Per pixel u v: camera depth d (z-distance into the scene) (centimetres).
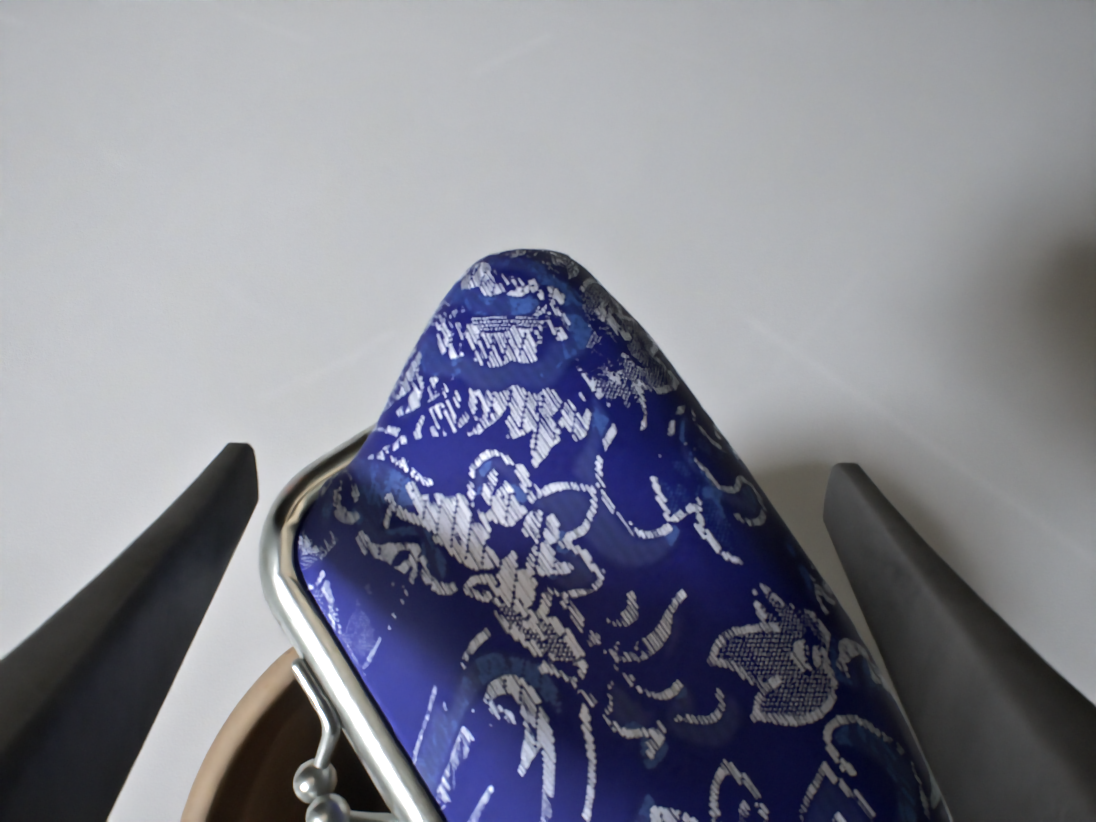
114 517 28.2
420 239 31.9
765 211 33.4
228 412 29.5
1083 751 7.1
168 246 31.1
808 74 35.5
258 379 29.9
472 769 11.1
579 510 10.8
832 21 36.4
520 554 10.7
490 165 33.1
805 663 10.5
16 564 27.5
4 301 30.0
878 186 34.2
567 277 12.3
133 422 29.1
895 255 33.3
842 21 36.4
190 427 29.2
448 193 32.6
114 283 30.5
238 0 34.3
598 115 34.1
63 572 27.6
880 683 11.1
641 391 11.5
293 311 30.7
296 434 29.5
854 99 35.3
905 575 9.9
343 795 23.6
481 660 10.7
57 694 7.5
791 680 10.4
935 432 31.3
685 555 10.7
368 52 34.1
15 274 30.3
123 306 30.3
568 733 10.3
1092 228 34.4
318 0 34.6
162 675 9.4
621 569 10.6
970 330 32.7
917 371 32.0
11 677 7.5
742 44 35.7
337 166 32.5
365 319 30.9
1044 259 33.8
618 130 34.0
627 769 10.2
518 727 10.6
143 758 26.2
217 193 31.8
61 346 29.7
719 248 32.8
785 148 34.4
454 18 34.9
